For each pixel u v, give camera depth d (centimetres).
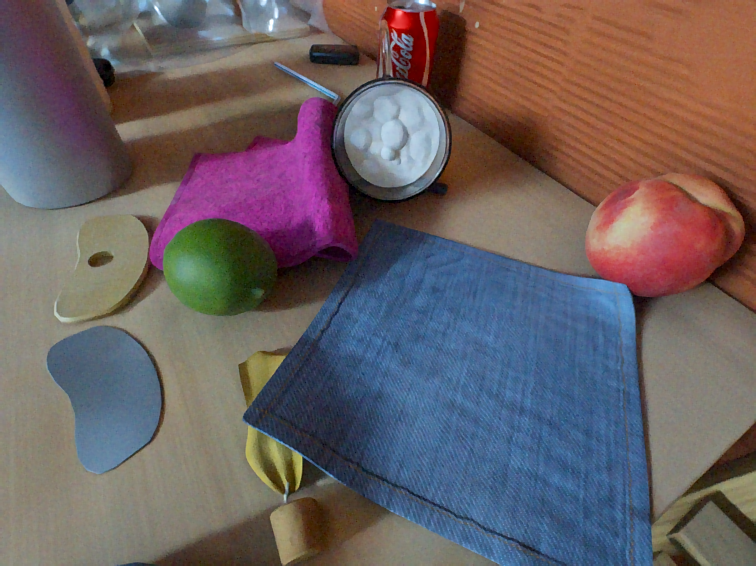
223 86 50.0
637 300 28.6
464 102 46.5
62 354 23.4
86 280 26.7
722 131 26.7
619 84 31.2
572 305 27.7
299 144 32.0
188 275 21.7
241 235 23.1
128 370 22.9
